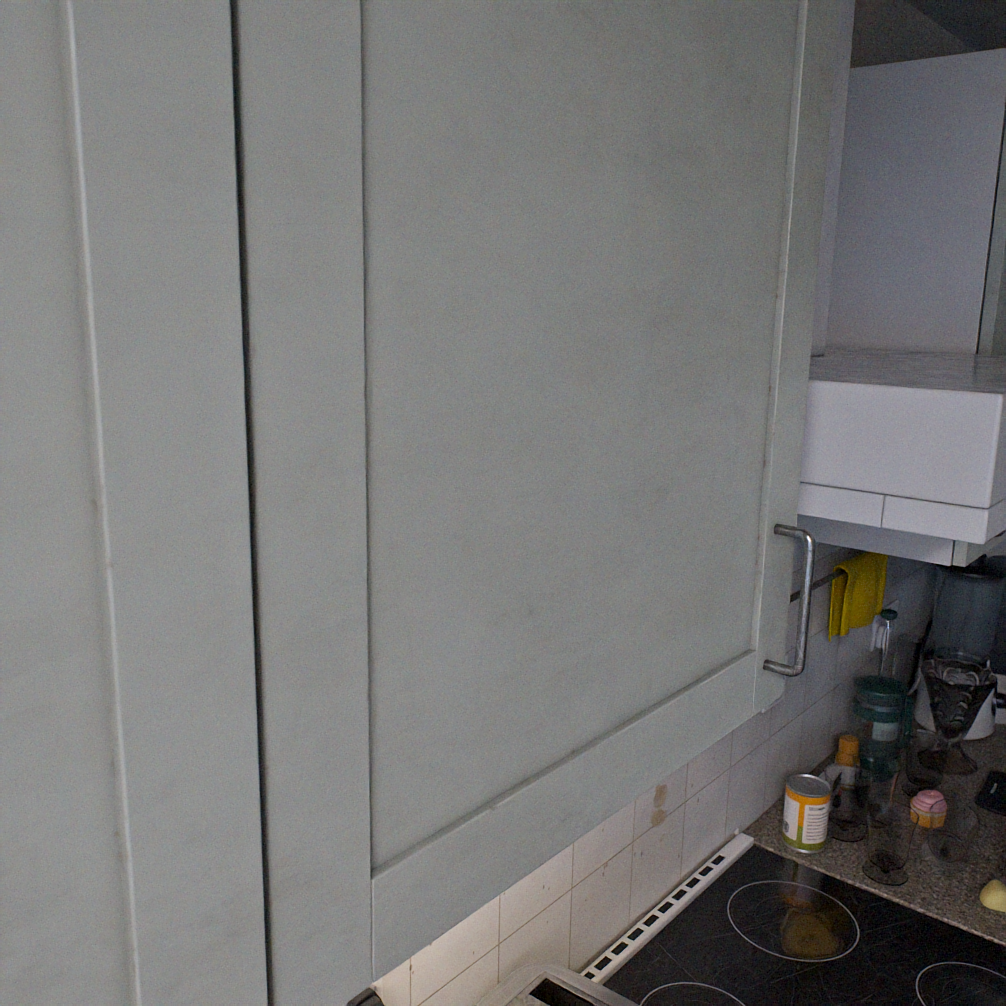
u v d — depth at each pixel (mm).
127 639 378
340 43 423
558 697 644
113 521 366
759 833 1703
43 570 355
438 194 491
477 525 553
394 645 516
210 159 374
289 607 448
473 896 592
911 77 1334
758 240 765
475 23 493
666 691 760
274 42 397
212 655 410
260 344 414
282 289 419
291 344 427
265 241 408
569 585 634
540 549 603
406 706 530
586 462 628
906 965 1373
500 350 546
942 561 1403
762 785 1746
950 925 1462
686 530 745
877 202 1387
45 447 349
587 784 675
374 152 455
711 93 678
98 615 375
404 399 494
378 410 481
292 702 458
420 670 534
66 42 330
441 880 565
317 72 416
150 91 352
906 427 822
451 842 567
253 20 389
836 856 1637
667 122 641
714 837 1618
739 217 736
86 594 370
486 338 535
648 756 738
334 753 484
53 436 351
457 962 1116
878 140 1374
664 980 1334
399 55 458
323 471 451
